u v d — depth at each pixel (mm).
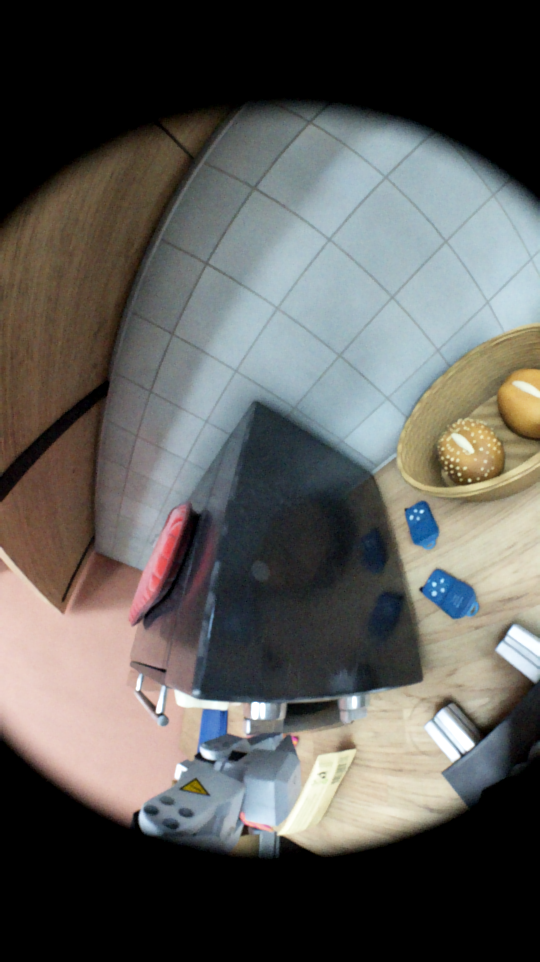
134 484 481
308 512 238
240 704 416
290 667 130
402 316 248
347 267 215
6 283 76
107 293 193
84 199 81
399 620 220
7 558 212
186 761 78
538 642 114
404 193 146
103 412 365
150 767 423
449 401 289
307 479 273
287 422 330
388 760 163
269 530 193
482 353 235
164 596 261
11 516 198
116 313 236
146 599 250
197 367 307
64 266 114
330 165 134
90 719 432
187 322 263
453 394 283
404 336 265
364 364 297
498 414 251
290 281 230
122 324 266
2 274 68
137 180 104
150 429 380
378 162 125
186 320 261
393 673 170
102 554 768
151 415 361
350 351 286
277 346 287
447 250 182
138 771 394
